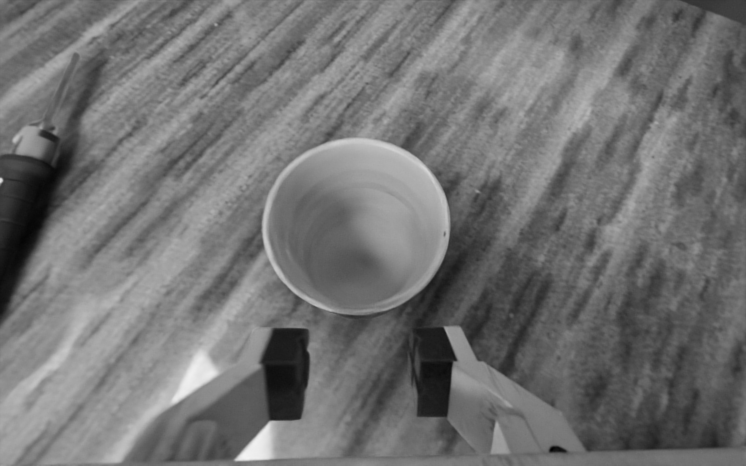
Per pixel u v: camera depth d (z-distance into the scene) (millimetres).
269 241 138
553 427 64
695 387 208
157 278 233
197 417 66
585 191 256
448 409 87
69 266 236
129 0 331
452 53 305
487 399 75
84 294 230
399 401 206
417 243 194
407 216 194
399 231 217
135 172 263
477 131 275
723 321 222
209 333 220
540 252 239
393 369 212
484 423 76
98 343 218
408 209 187
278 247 146
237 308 226
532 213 249
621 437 199
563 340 218
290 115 281
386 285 217
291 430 201
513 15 322
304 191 167
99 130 277
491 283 231
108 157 268
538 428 64
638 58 302
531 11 324
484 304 226
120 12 325
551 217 248
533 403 70
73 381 210
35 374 212
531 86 291
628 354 215
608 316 223
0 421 203
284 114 282
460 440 198
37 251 240
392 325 222
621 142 271
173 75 297
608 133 274
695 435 199
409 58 303
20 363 214
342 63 301
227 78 296
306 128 277
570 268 235
